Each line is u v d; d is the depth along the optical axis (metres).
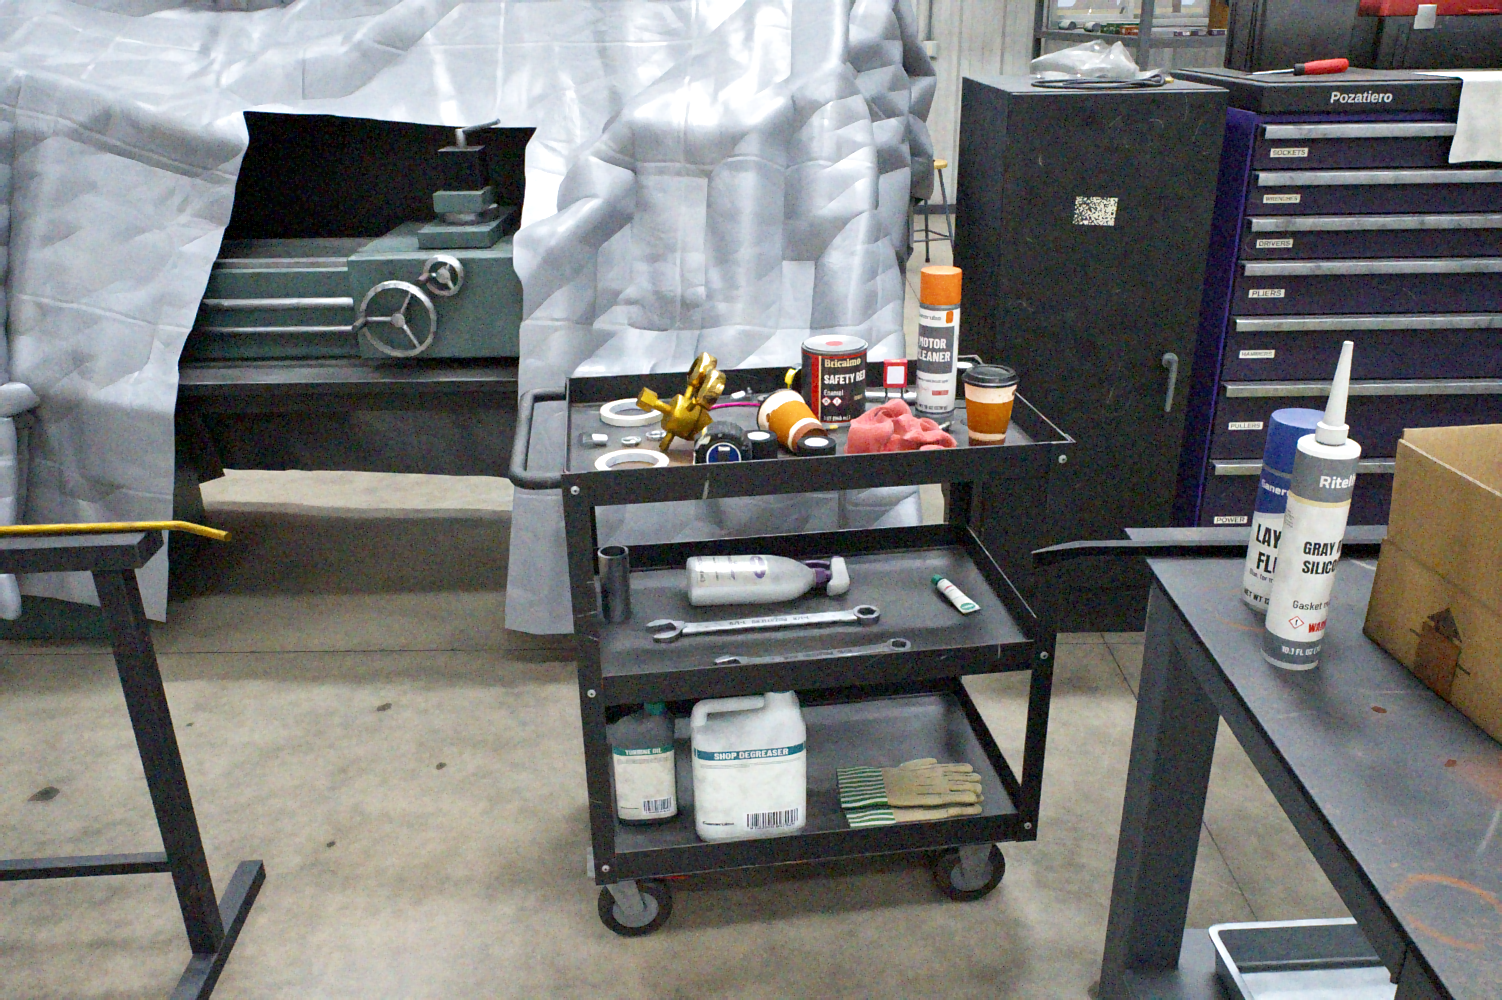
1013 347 2.551
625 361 2.580
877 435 1.703
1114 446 2.639
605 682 1.712
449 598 3.111
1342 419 1.005
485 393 2.652
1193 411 2.758
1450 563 1.011
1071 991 1.839
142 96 2.567
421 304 2.572
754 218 2.568
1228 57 2.807
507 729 2.538
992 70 8.328
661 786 1.939
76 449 2.604
